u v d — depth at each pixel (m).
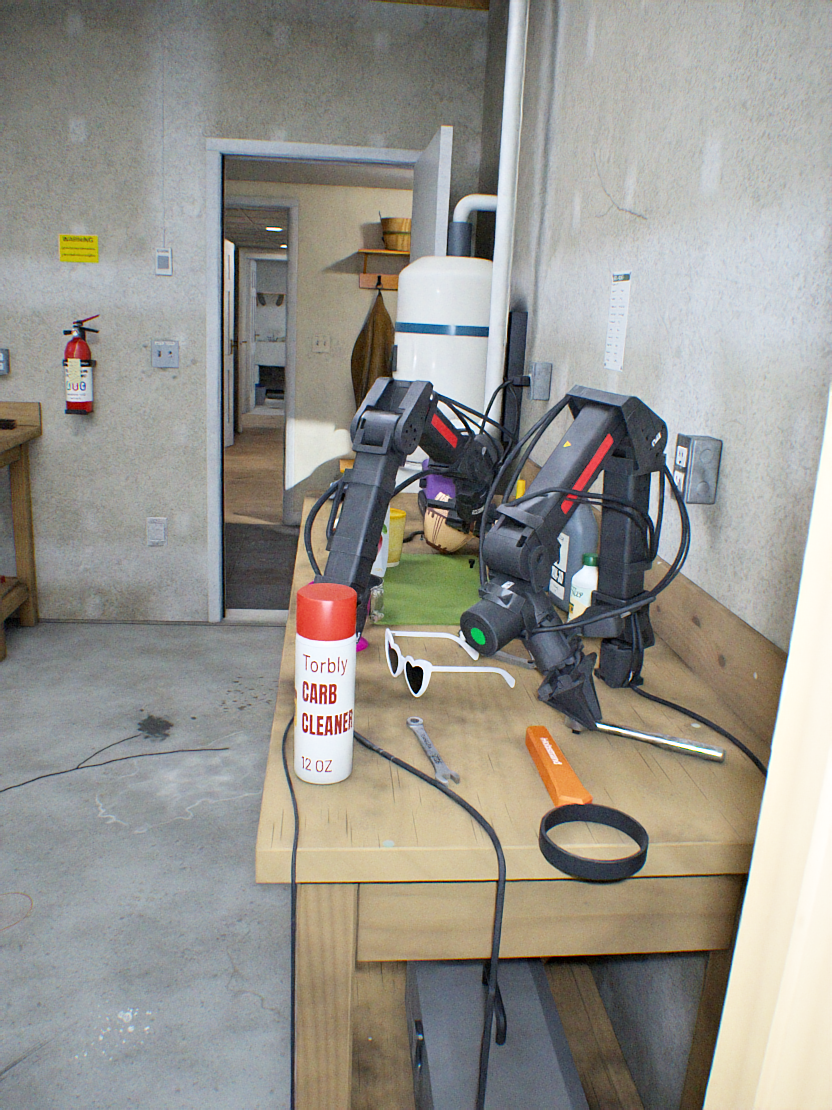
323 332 5.655
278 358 13.838
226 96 3.512
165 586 4.012
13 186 3.523
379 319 5.579
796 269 1.132
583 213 2.122
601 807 0.926
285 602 4.390
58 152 3.507
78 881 2.193
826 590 0.268
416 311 2.644
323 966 0.962
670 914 1.001
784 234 1.163
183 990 1.857
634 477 1.183
